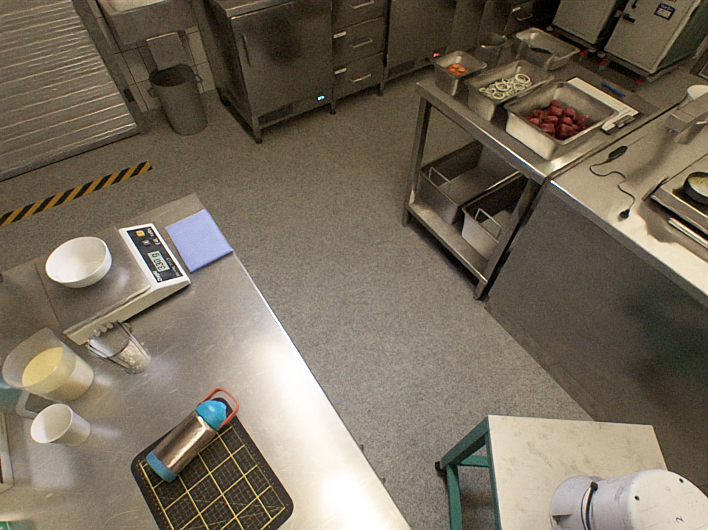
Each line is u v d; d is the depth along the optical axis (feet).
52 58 7.440
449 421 5.720
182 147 9.071
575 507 2.783
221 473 2.665
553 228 4.651
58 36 7.289
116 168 8.635
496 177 7.636
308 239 7.595
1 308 3.356
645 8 9.567
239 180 8.486
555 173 4.375
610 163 4.550
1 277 3.503
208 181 8.453
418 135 6.065
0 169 8.190
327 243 7.547
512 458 3.211
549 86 4.864
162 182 8.412
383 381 6.039
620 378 4.872
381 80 9.776
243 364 3.111
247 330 3.278
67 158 8.764
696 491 2.276
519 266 5.449
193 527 2.490
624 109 5.138
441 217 7.085
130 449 2.748
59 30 7.223
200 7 7.786
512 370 6.173
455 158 7.288
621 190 4.299
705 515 2.209
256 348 3.189
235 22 6.828
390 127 9.624
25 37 7.021
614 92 5.386
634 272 4.048
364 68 9.218
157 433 2.811
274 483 2.637
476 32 10.556
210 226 3.865
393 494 5.184
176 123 9.039
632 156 4.627
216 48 8.169
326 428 2.849
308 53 8.035
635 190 4.303
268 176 8.572
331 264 7.269
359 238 7.630
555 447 3.264
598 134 4.854
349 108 10.041
